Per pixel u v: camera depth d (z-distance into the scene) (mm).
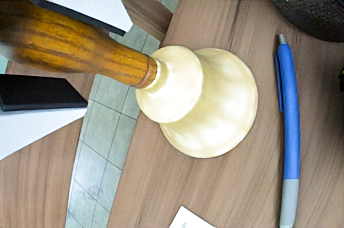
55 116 58
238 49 156
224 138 141
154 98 115
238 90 136
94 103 1456
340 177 101
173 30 194
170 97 112
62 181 215
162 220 167
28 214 180
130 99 1268
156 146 182
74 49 63
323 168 109
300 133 123
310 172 114
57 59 61
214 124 133
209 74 118
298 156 114
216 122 132
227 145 143
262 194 129
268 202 126
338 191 99
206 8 178
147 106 122
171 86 110
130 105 1260
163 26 283
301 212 111
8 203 159
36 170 187
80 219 1381
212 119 129
